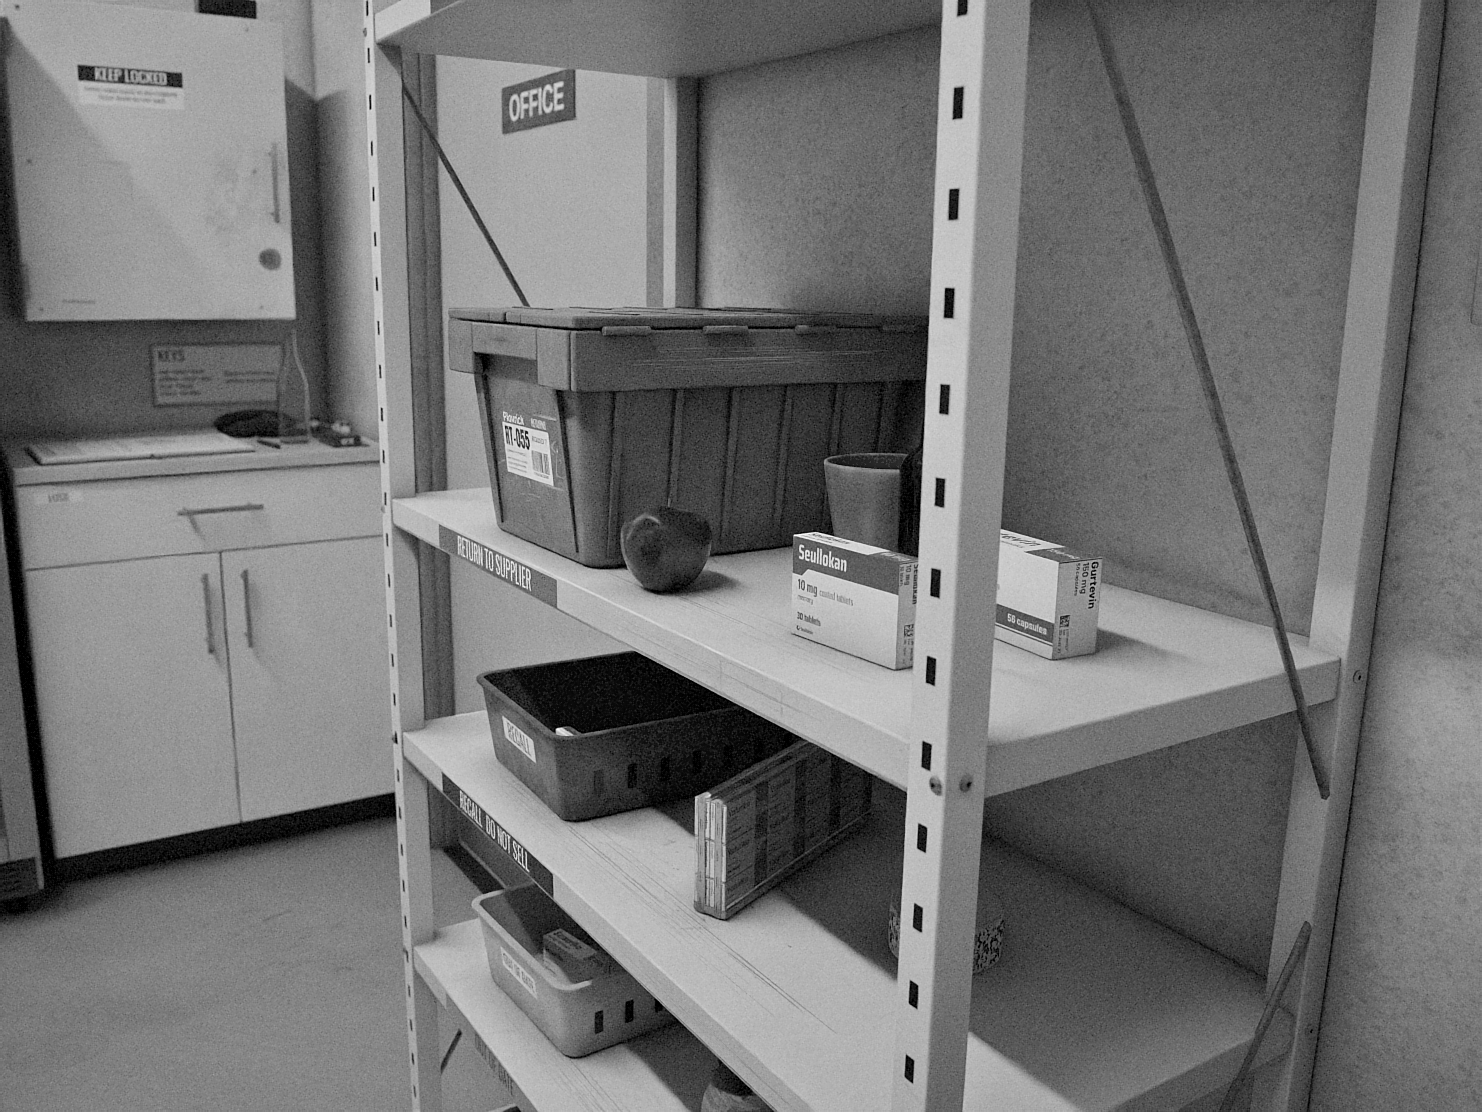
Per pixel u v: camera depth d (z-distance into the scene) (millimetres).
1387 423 881
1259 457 992
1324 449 944
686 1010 1001
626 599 1045
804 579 930
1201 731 835
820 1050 924
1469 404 850
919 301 1307
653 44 1372
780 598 1057
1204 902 1080
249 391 3099
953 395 667
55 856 2642
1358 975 963
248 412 2928
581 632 2220
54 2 2446
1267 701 870
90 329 2884
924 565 701
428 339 2632
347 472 2754
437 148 1470
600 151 1980
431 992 1647
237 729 2727
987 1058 917
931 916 727
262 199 2730
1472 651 865
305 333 3149
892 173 1321
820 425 1236
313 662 2791
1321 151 920
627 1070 1371
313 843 2885
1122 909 1141
